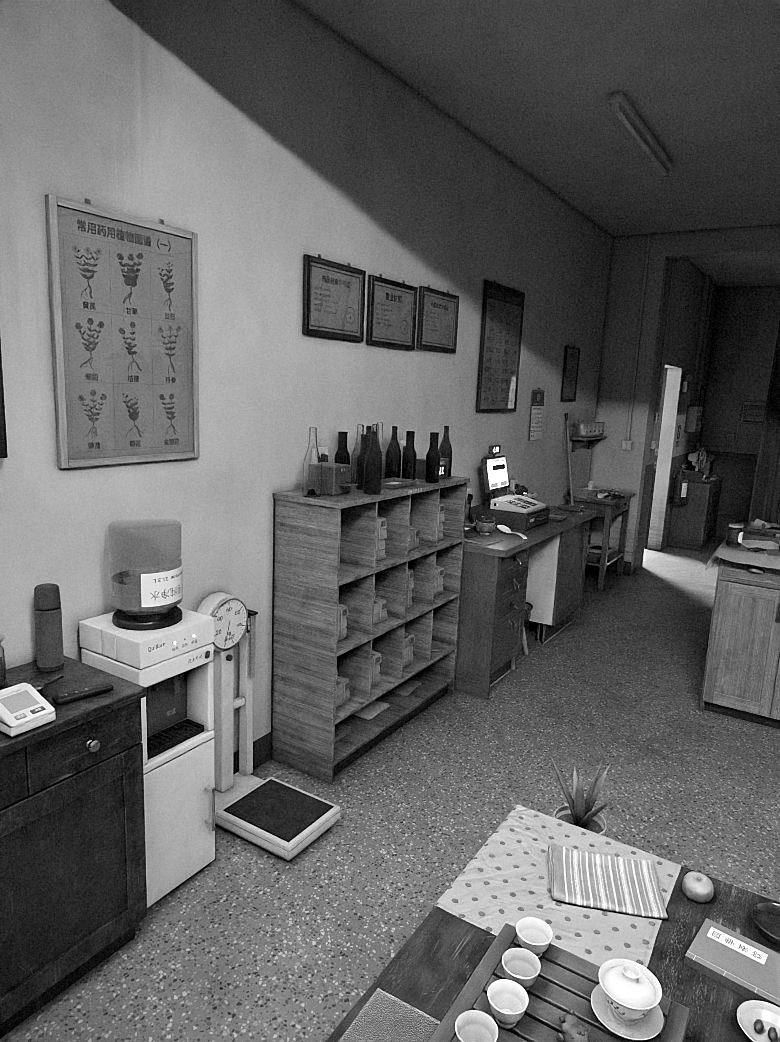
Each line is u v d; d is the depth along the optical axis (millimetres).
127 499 2462
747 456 9163
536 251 5202
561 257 5644
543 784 3229
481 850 1626
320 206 3108
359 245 3384
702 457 8570
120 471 2422
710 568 7502
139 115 2297
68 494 2268
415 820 2919
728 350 9115
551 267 5493
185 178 2483
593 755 3508
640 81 3380
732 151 4274
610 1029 1094
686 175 4772
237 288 2761
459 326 4350
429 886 2537
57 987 2022
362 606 3298
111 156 2234
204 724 2493
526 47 3094
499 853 1621
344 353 3401
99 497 2366
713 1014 1222
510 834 1691
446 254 4096
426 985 1255
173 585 2301
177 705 2491
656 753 3555
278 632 3201
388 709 3693
